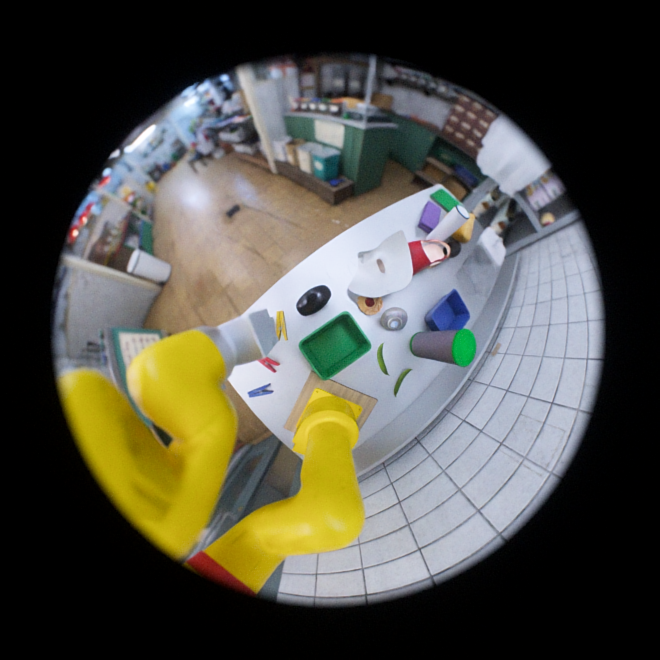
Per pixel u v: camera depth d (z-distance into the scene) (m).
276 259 1.250
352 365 0.338
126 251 0.748
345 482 0.109
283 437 0.329
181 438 0.063
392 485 0.177
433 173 1.102
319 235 1.257
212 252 1.279
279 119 0.590
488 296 0.340
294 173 1.174
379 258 0.312
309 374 0.330
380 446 0.273
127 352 0.549
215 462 0.059
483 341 0.258
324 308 0.347
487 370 0.218
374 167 0.954
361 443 0.325
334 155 0.792
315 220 1.270
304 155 0.858
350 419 0.249
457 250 0.305
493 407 0.148
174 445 0.060
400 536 0.069
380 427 0.327
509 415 0.107
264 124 0.582
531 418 0.065
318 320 0.345
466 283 0.344
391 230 0.357
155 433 0.457
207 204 1.347
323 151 0.819
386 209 0.362
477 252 0.334
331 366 0.337
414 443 0.239
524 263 0.231
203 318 1.234
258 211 1.297
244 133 0.792
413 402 0.326
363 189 1.236
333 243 0.356
